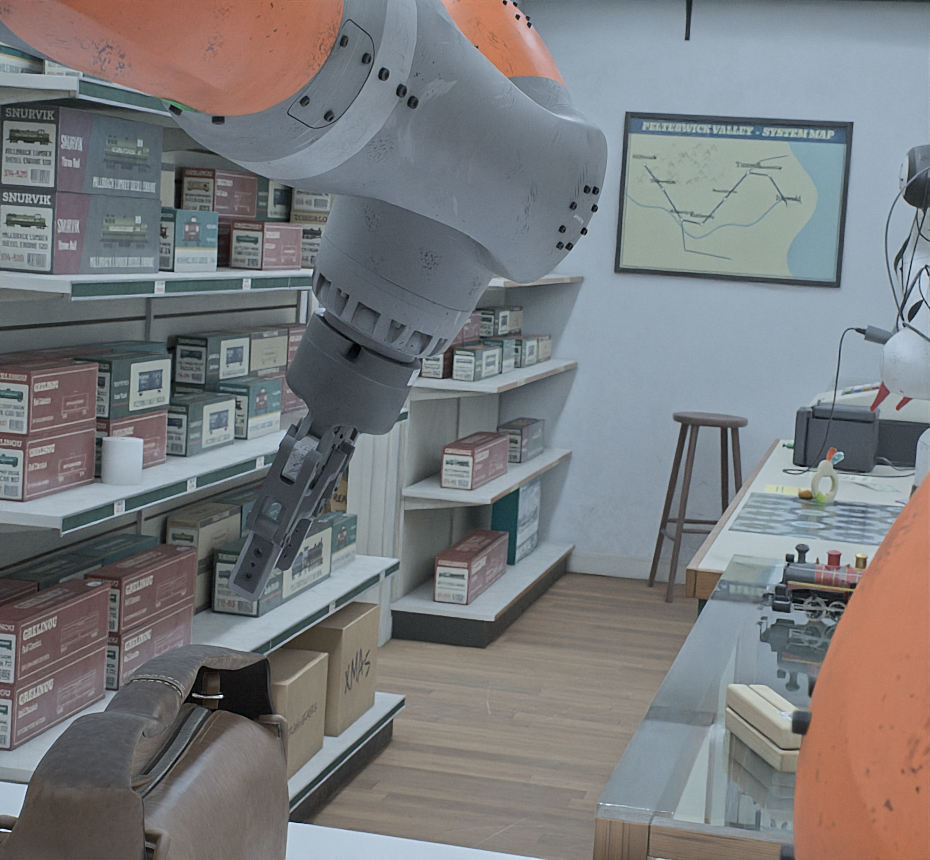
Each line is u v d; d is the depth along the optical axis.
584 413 8.653
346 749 5.081
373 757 5.477
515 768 5.464
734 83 8.398
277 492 1.146
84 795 1.074
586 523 8.687
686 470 8.140
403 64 0.967
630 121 8.504
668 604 8.087
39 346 3.961
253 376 4.820
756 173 8.395
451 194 1.038
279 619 4.712
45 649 3.556
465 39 1.019
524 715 6.067
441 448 7.626
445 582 7.115
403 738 5.699
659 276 8.531
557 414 8.681
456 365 7.067
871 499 4.275
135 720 1.145
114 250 3.688
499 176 1.046
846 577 2.631
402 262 1.130
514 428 8.026
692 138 8.447
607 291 8.589
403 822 4.905
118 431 3.814
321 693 5.008
